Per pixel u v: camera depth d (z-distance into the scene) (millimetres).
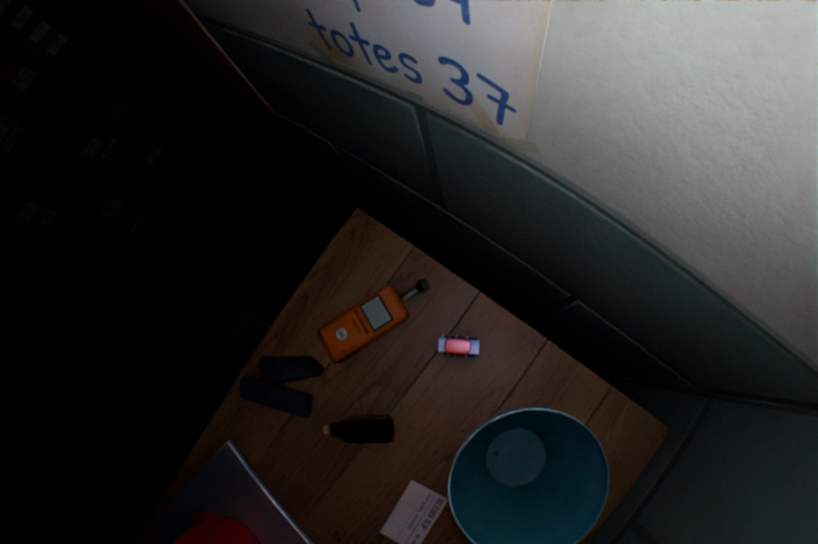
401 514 448
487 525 363
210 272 1581
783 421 247
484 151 268
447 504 443
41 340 1438
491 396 464
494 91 190
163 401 1500
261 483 485
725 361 267
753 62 82
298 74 353
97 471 1500
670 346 336
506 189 303
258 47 344
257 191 1620
